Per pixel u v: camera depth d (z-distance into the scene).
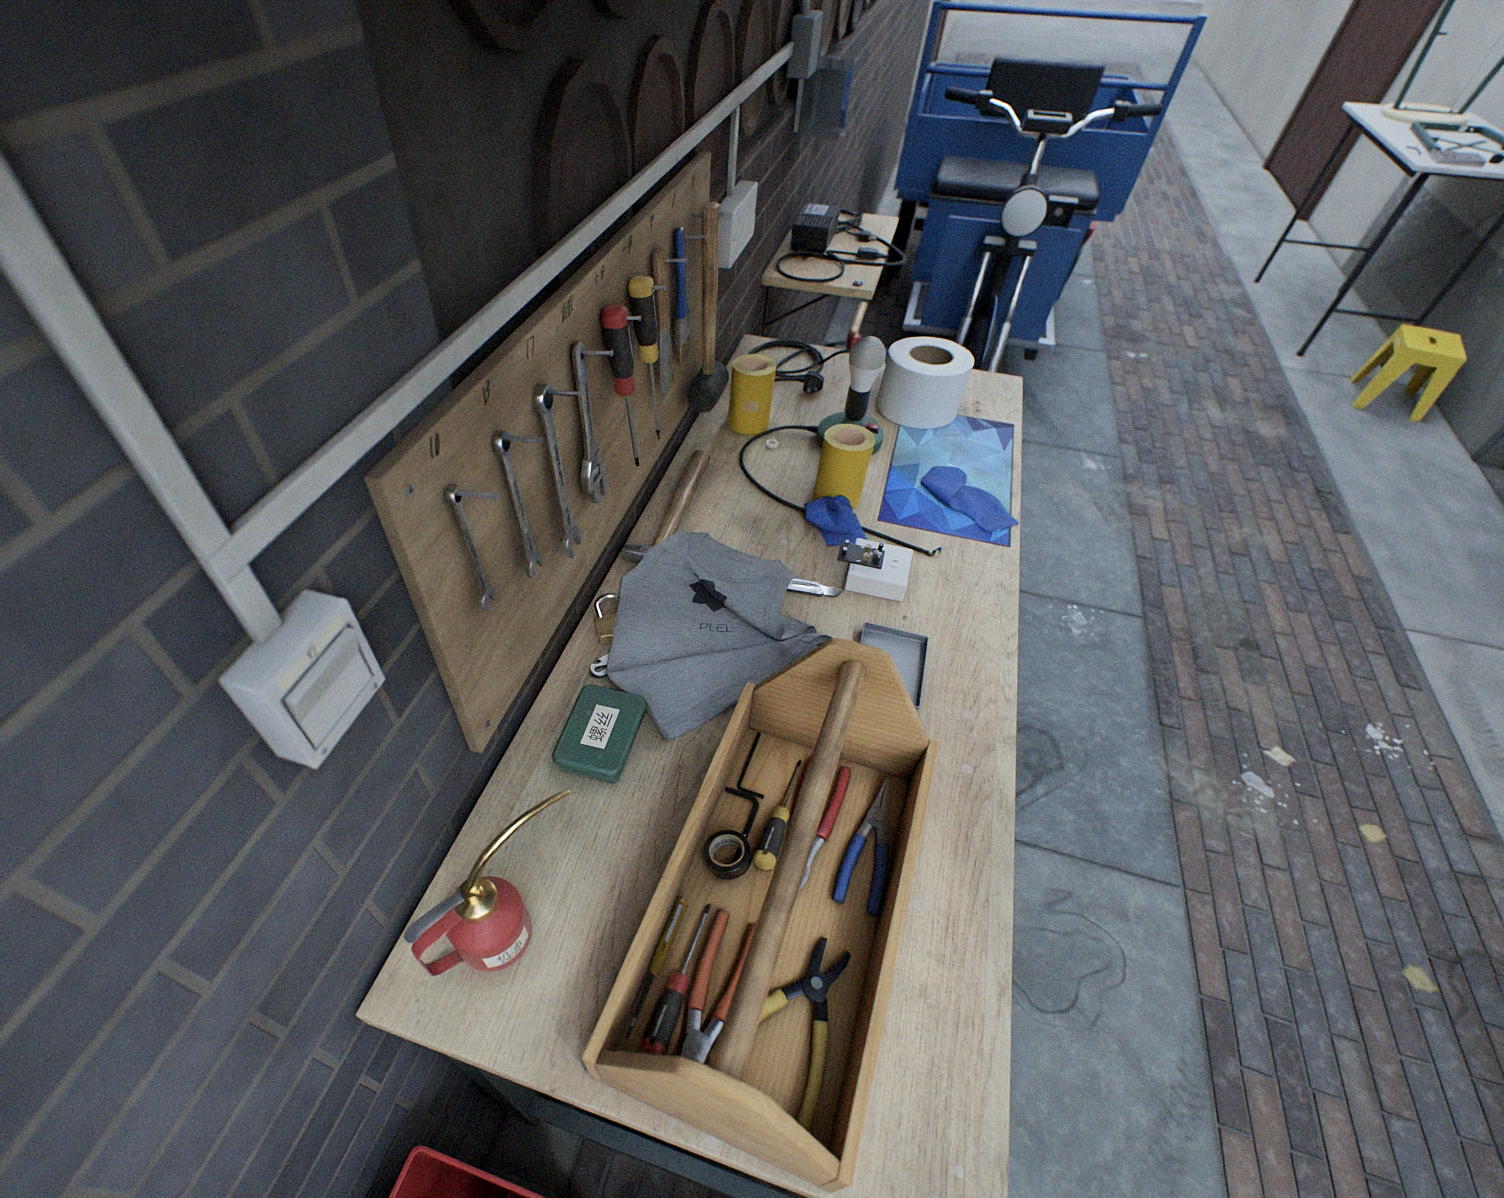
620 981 0.611
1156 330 3.373
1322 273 3.819
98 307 0.316
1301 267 3.870
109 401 0.321
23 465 0.303
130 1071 0.440
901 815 0.797
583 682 0.934
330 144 0.413
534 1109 1.186
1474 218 2.996
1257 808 1.721
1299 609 2.165
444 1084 0.967
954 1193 0.586
